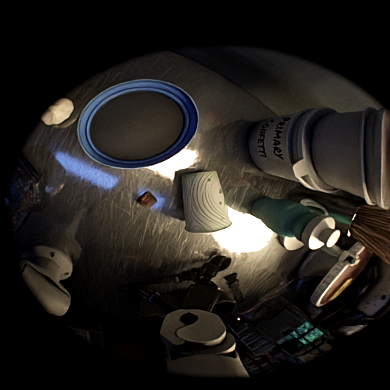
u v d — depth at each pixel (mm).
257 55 206
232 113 294
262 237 450
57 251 246
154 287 379
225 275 454
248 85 350
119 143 239
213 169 328
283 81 274
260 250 467
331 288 448
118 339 1655
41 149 180
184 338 117
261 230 438
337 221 312
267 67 241
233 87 268
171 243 353
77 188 240
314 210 362
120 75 179
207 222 283
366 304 553
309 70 195
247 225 413
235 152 331
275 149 267
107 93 178
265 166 331
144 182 287
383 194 157
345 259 340
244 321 653
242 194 374
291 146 233
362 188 169
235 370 72
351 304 1194
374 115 121
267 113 320
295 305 1306
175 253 366
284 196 426
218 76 246
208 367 74
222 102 277
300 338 1287
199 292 349
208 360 85
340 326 839
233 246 422
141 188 289
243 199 380
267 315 721
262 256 482
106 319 1436
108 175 256
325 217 262
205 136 296
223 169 336
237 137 319
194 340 114
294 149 230
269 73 263
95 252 292
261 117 319
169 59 192
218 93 265
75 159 220
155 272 364
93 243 285
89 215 265
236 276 458
